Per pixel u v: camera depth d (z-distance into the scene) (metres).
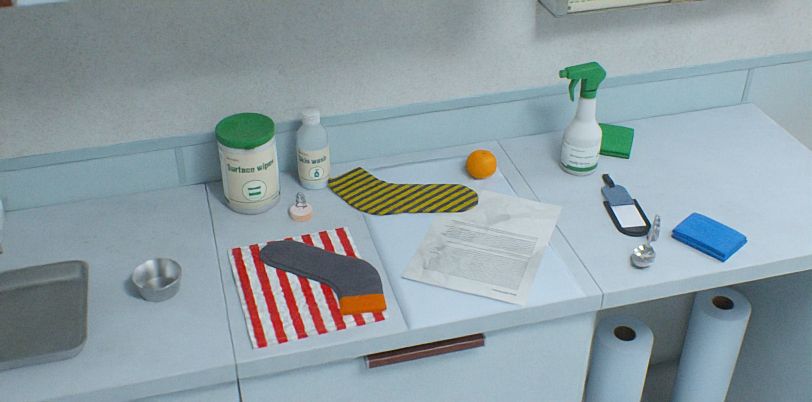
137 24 1.539
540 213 1.652
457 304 1.447
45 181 1.658
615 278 1.500
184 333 1.399
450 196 1.689
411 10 1.657
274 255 1.543
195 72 1.615
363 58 1.686
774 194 1.698
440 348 1.439
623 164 1.788
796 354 1.945
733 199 1.686
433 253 1.554
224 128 1.605
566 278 1.499
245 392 1.415
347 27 1.643
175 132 1.671
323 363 1.424
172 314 1.435
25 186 1.654
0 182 1.636
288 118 1.716
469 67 1.757
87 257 1.556
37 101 1.569
